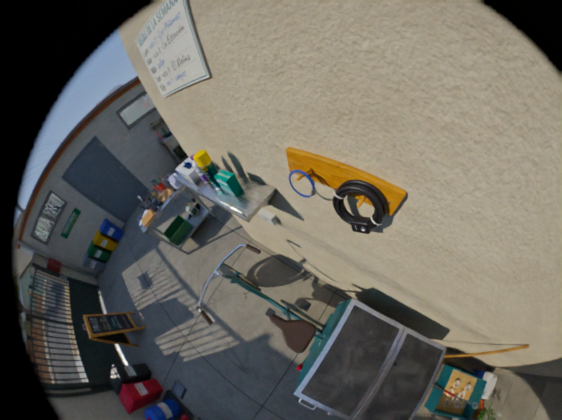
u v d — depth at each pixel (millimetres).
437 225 341
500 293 338
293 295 1776
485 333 612
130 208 2306
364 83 165
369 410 626
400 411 607
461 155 177
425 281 597
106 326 920
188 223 1812
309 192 536
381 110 196
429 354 733
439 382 1076
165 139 2105
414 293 761
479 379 984
